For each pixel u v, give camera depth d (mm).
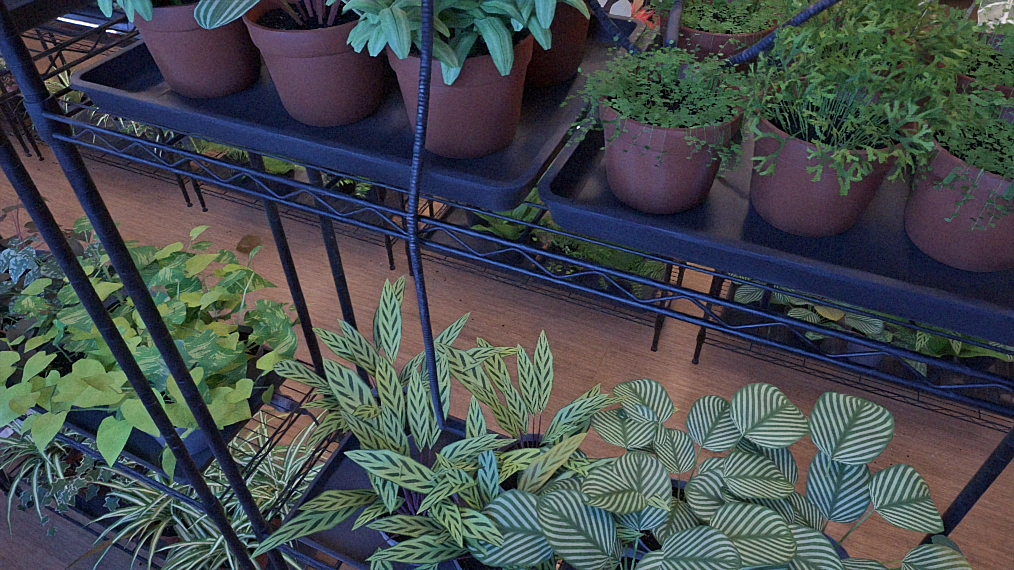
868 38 437
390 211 474
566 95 581
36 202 714
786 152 396
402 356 2247
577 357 2231
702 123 412
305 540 1045
